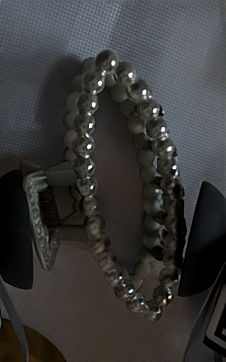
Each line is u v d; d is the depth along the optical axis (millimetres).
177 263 150
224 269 127
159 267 185
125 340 191
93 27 161
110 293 186
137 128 163
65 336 188
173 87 168
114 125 169
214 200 129
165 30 163
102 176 174
